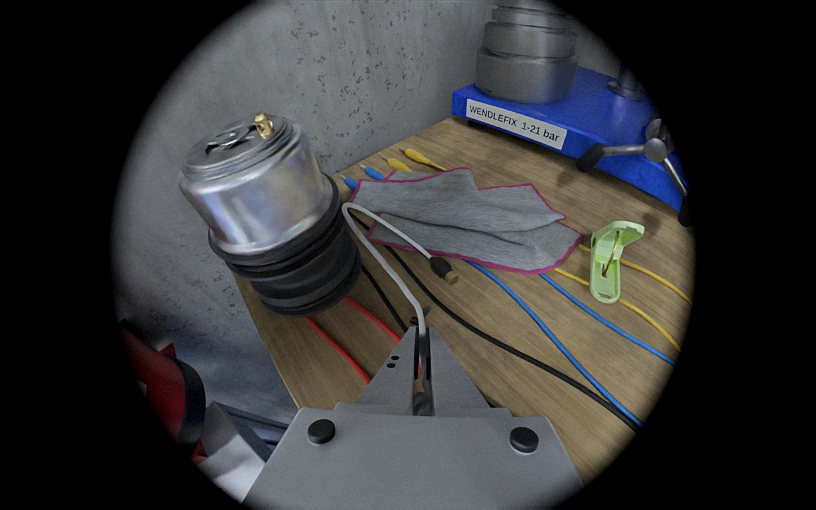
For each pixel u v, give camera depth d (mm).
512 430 51
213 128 236
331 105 307
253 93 243
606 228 162
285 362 172
